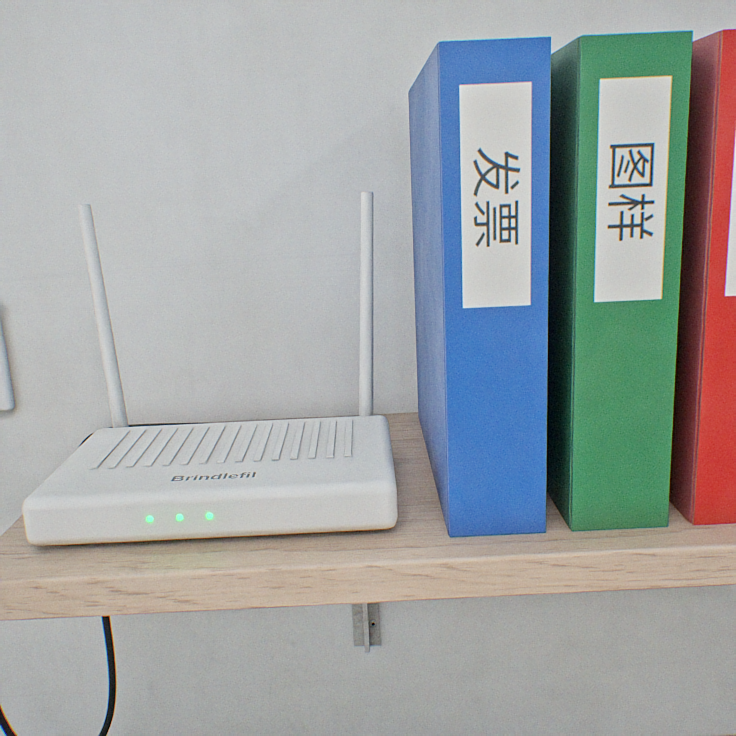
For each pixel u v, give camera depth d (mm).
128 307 581
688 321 387
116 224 566
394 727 672
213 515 390
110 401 503
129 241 569
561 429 403
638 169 352
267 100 548
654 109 345
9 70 540
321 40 539
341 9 534
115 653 650
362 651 654
